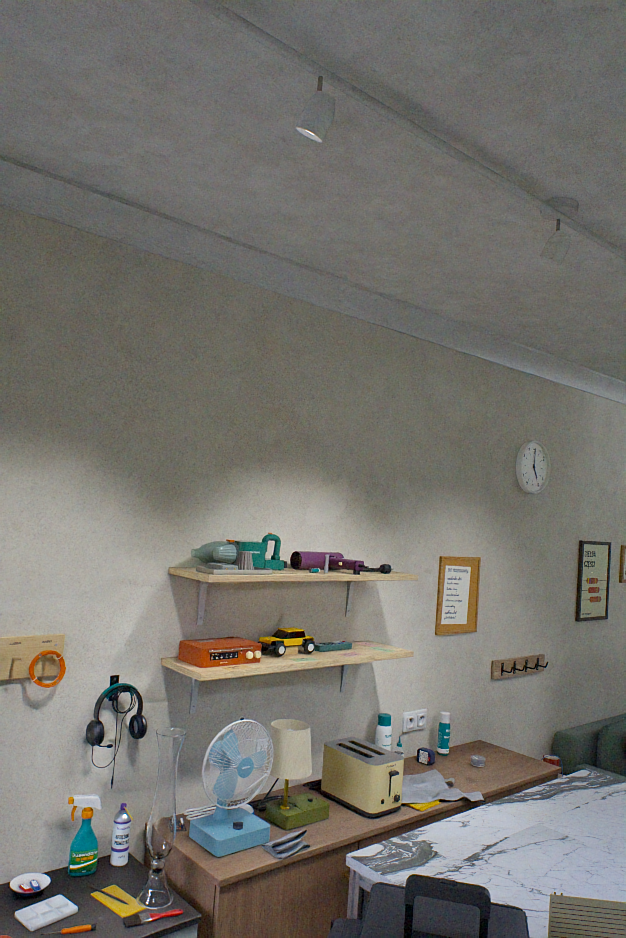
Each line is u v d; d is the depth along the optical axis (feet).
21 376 6.890
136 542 7.669
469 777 9.733
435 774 9.343
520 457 12.203
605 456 14.254
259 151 6.091
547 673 12.879
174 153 6.230
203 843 7.184
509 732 12.116
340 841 7.576
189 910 6.531
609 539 14.355
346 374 9.671
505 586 12.045
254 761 7.394
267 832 7.383
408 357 10.478
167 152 6.221
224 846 7.041
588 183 6.243
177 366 7.993
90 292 7.339
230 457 8.452
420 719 10.627
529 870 7.128
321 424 9.379
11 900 6.490
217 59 4.880
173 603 7.958
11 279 6.830
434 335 10.749
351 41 4.598
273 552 8.612
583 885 6.901
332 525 9.503
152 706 7.789
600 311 9.802
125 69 5.067
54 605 7.095
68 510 7.188
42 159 6.515
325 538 9.422
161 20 4.526
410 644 10.500
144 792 7.727
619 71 4.707
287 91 5.194
